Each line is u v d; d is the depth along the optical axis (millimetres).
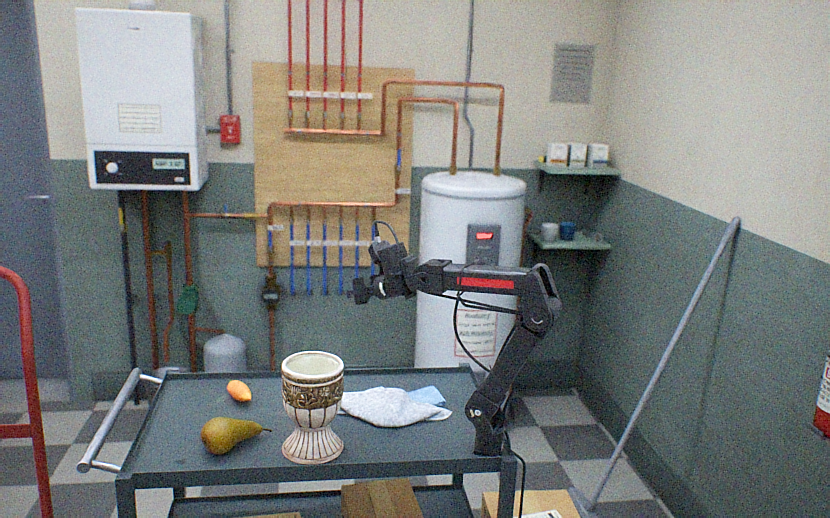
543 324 1360
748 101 2317
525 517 1984
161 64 2819
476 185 2958
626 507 2811
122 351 3430
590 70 3383
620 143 3294
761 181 2249
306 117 3183
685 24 2713
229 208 3314
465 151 3405
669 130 2836
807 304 2038
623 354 3260
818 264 1993
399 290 1495
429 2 3189
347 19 3158
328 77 3200
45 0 2961
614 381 3358
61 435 3149
